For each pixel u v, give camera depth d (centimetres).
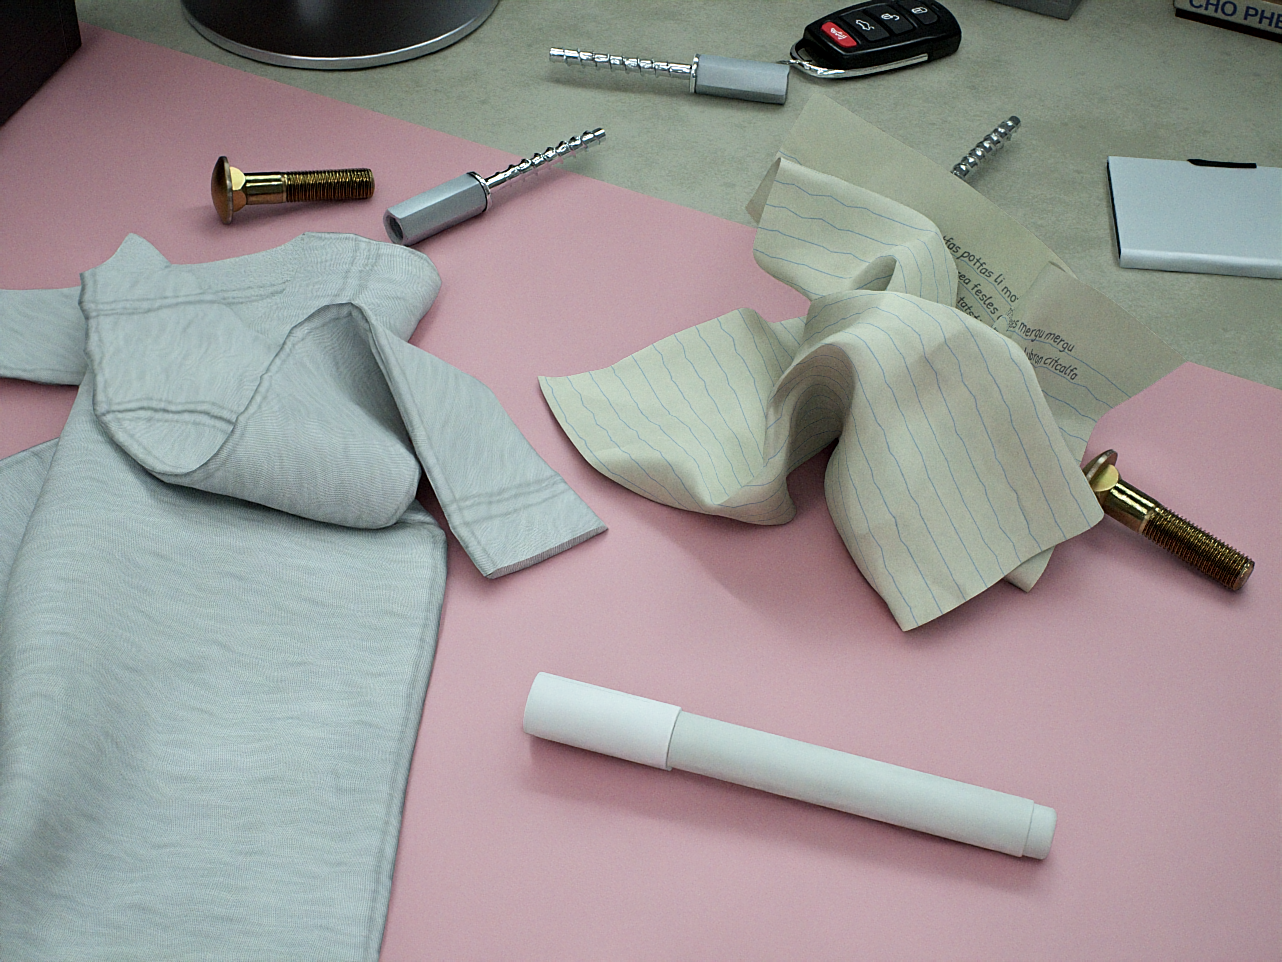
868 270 62.3
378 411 62.2
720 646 57.4
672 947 49.9
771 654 57.2
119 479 57.7
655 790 53.5
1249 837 52.9
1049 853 52.3
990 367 57.5
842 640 57.7
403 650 56.3
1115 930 50.6
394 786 52.7
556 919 50.5
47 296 67.7
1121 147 76.9
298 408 58.4
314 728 53.7
